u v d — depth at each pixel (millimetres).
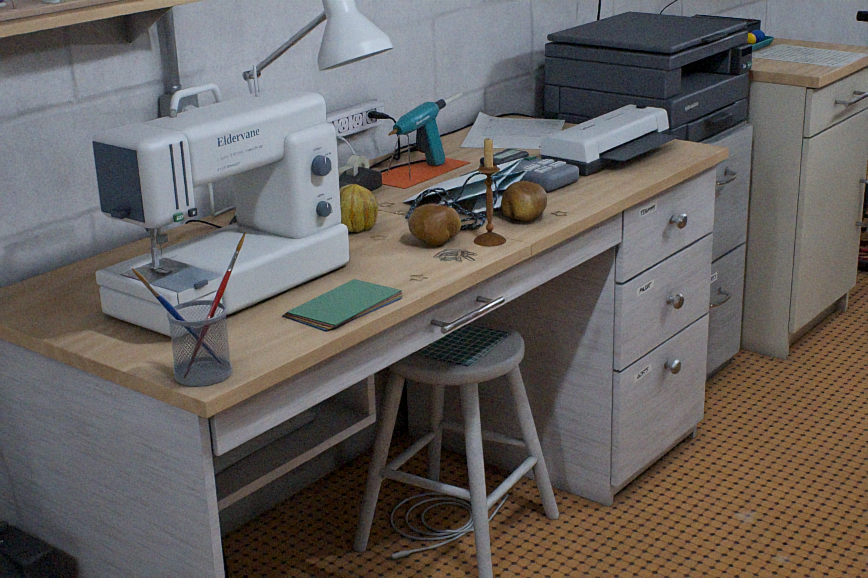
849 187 3608
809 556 2647
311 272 2138
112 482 1972
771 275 3491
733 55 3196
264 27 2578
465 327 2663
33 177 2223
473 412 2514
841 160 3516
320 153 2114
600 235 2539
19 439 2114
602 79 3068
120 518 1989
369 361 2040
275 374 1840
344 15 2204
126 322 2014
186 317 1828
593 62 3072
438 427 2854
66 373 1960
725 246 3310
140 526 1959
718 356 3417
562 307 2765
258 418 1863
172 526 1903
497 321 2706
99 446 1964
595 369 2760
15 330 1998
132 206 1892
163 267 2003
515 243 2306
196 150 1925
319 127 2113
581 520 2803
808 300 3536
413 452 2788
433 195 2594
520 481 2968
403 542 2743
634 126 2813
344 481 2993
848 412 3240
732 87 3196
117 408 1900
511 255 2261
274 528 2810
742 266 3421
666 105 2981
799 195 3371
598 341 2732
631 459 2851
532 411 2910
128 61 2331
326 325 1960
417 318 2118
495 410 2981
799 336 3674
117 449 1934
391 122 2950
